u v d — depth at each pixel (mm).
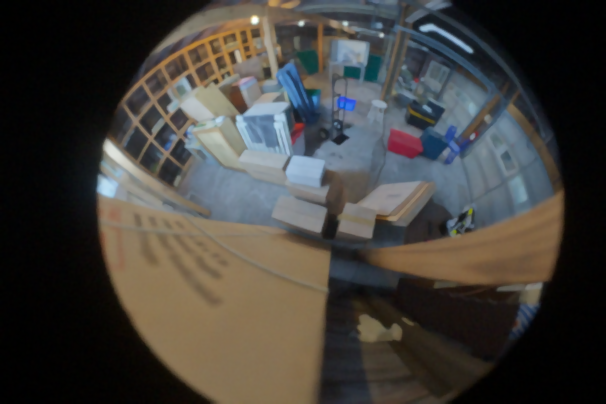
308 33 3739
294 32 2963
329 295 849
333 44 2269
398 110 3007
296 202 1130
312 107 2683
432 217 1099
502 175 1053
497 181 1213
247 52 2007
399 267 548
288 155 1556
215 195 1910
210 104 909
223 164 2019
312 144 2314
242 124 1259
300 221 1071
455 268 230
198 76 1217
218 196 1904
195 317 68
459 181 2164
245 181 2016
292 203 1126
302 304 245
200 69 1096
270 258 485
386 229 1774
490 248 136
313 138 2376
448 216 1103
